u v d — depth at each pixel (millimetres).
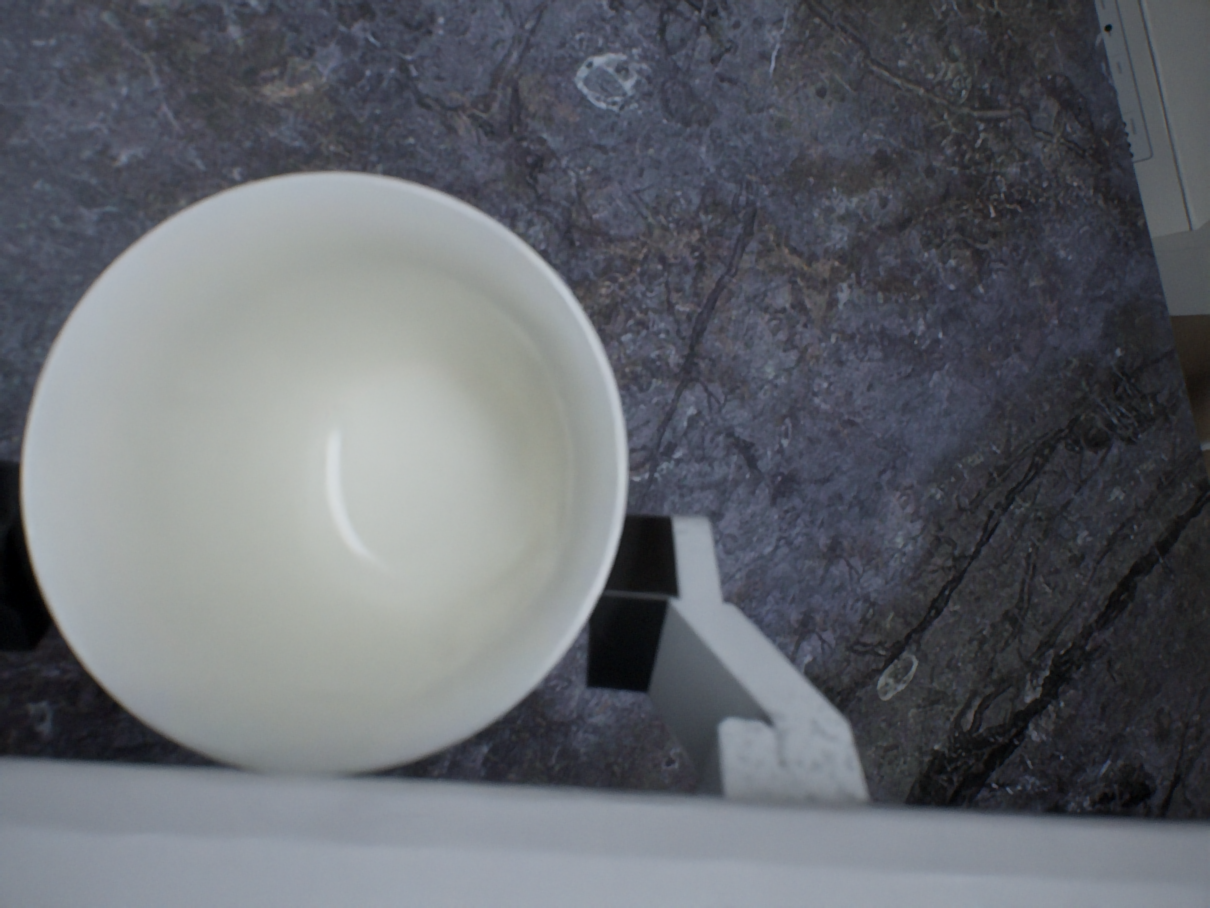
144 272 105
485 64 260
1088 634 432
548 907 64
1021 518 399
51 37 208
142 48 218
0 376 209
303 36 235
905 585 366
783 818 73
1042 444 402
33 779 68
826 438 338
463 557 151
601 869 66
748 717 93
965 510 380
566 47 272
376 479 152
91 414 106
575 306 103
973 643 390
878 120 337
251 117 231
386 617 142
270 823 67
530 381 128
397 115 249
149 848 64
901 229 348
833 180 329
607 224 284
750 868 68
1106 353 420
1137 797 466
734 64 303
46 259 212
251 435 136
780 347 323
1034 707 416
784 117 315
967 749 394
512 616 112
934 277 359
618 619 105
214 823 66
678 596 103
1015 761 412
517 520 150
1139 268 428
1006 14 367
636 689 113
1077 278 405
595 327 285
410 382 152
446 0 253
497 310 113
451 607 144
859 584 353
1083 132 398
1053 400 404
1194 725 488
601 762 300
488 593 142
